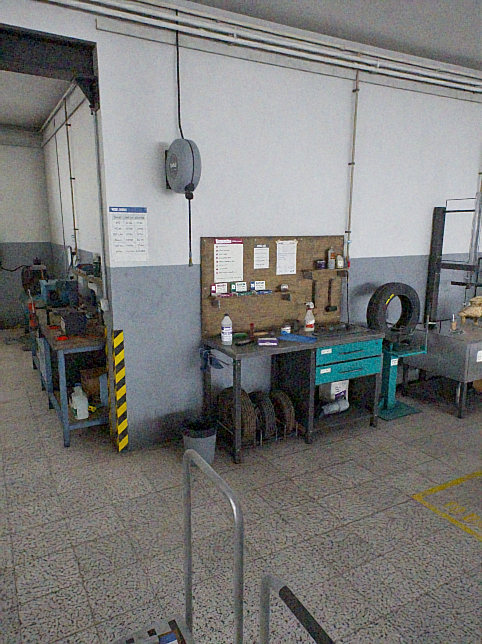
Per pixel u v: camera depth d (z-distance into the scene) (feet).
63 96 18.520
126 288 11.690
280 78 12.714
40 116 23.190
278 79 12.690
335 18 12.120
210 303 12.787
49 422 14.343
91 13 10.276
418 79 14.653
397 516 9.787
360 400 14.605
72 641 6.902
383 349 14.711
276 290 13.763
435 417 14.802
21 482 11.045
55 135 22.056
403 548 8.838
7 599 7.668
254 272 13.289
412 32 13.038
